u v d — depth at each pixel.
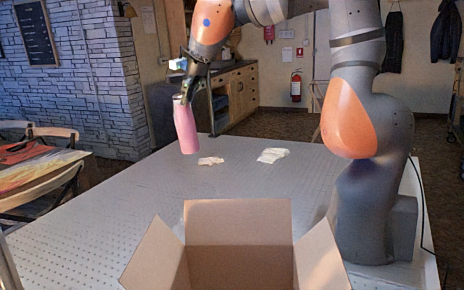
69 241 1.050
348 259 0.857
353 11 0.762
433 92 4.433
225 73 4.333
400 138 0.763
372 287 0.782
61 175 1.412
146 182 1.432
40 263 0.955
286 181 1.350
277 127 4.662
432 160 3.242
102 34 3.294
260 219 0.722
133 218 1.155
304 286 0.586
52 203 1.986
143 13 3.546
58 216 1.206
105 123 3.743
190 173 1.490
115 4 3.196
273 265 0.737
